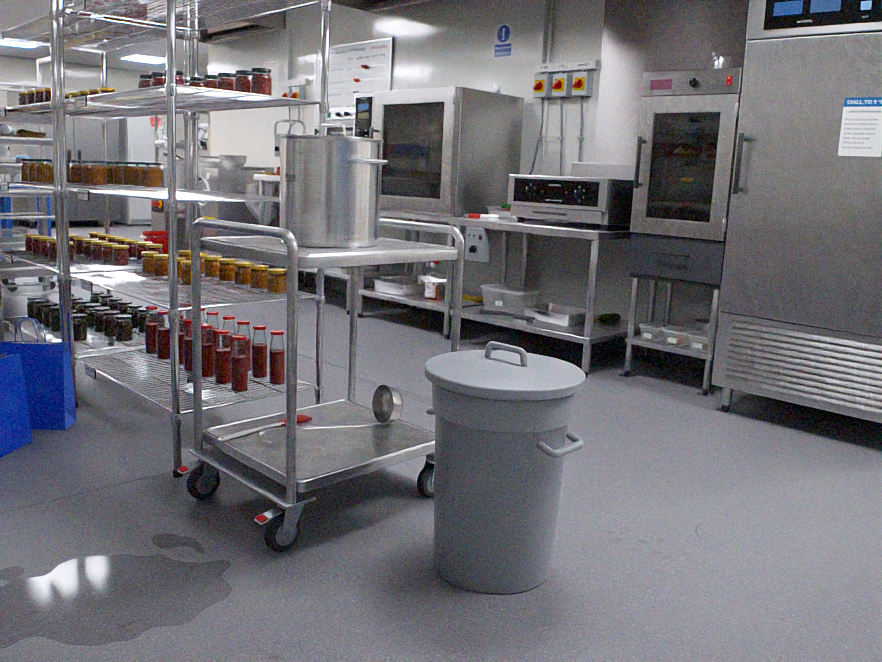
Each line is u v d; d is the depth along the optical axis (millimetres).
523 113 4640
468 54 4898
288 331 1748
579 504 2240
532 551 1723
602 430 2933
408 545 1941
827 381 2875
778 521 2170
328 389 3318
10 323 3390
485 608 1666
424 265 5390
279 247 1905
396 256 1933
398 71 5370
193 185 3097
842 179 2745
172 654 1444
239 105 2686
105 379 3294
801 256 2881
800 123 2828
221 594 1666
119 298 3563
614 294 4325
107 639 1476
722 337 3169
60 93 2660
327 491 2249
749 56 2935
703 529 2103
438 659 1477
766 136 2925
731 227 3066
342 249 1926
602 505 2239
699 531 2089
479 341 4456
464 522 1707
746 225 3021
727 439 2887
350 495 2229
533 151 4618
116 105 2812
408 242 2222
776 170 2912
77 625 1514
